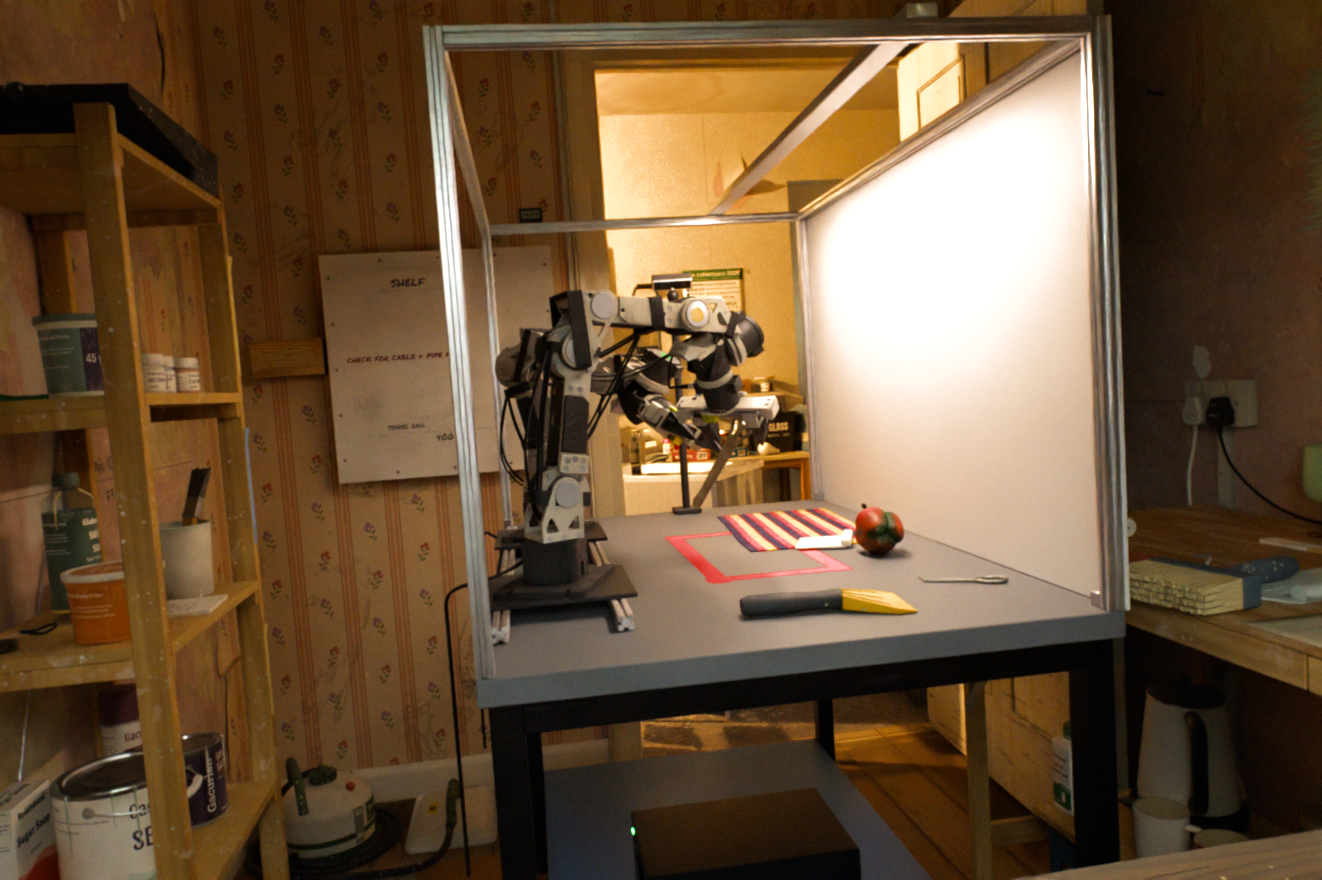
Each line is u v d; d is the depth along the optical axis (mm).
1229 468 1750
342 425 2445
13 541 1371
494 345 2068
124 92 1150
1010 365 1290
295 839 2230
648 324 1327
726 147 4446
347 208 2477
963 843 2140
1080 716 1102
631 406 1653
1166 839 1413
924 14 1000
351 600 2538
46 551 1325
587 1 2545
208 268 1540
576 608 1269
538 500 1255
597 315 1282
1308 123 1535
